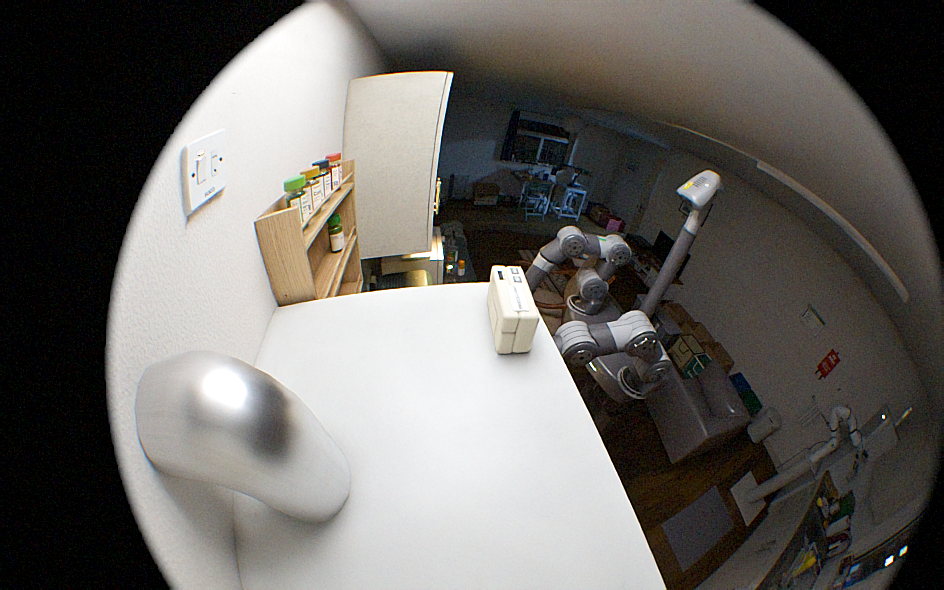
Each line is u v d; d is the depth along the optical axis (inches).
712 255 121.64
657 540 67.42
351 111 17.78
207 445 2.87
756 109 14.39
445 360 13.65
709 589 46.12
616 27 10.85
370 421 10.62
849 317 53.98
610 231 221.92
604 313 42.73
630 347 25.82
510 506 9.80
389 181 27.90
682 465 86.82
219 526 4.04
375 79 15.57
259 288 10.74
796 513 49.55
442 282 59.76
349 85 14.57
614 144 196.38
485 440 11.42
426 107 21.61
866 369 46.90
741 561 49.93
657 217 152.28
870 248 16.89
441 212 180.32
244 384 4.34
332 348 12.42
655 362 28.96
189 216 2.90
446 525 8.77
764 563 38.47
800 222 67.10
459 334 14.97
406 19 9.54
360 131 20.63
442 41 19.94
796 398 84.41
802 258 72.07
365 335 13.49
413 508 8.86
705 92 19.27
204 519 3.26
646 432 93.53
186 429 2.40
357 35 8.23
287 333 12.16
